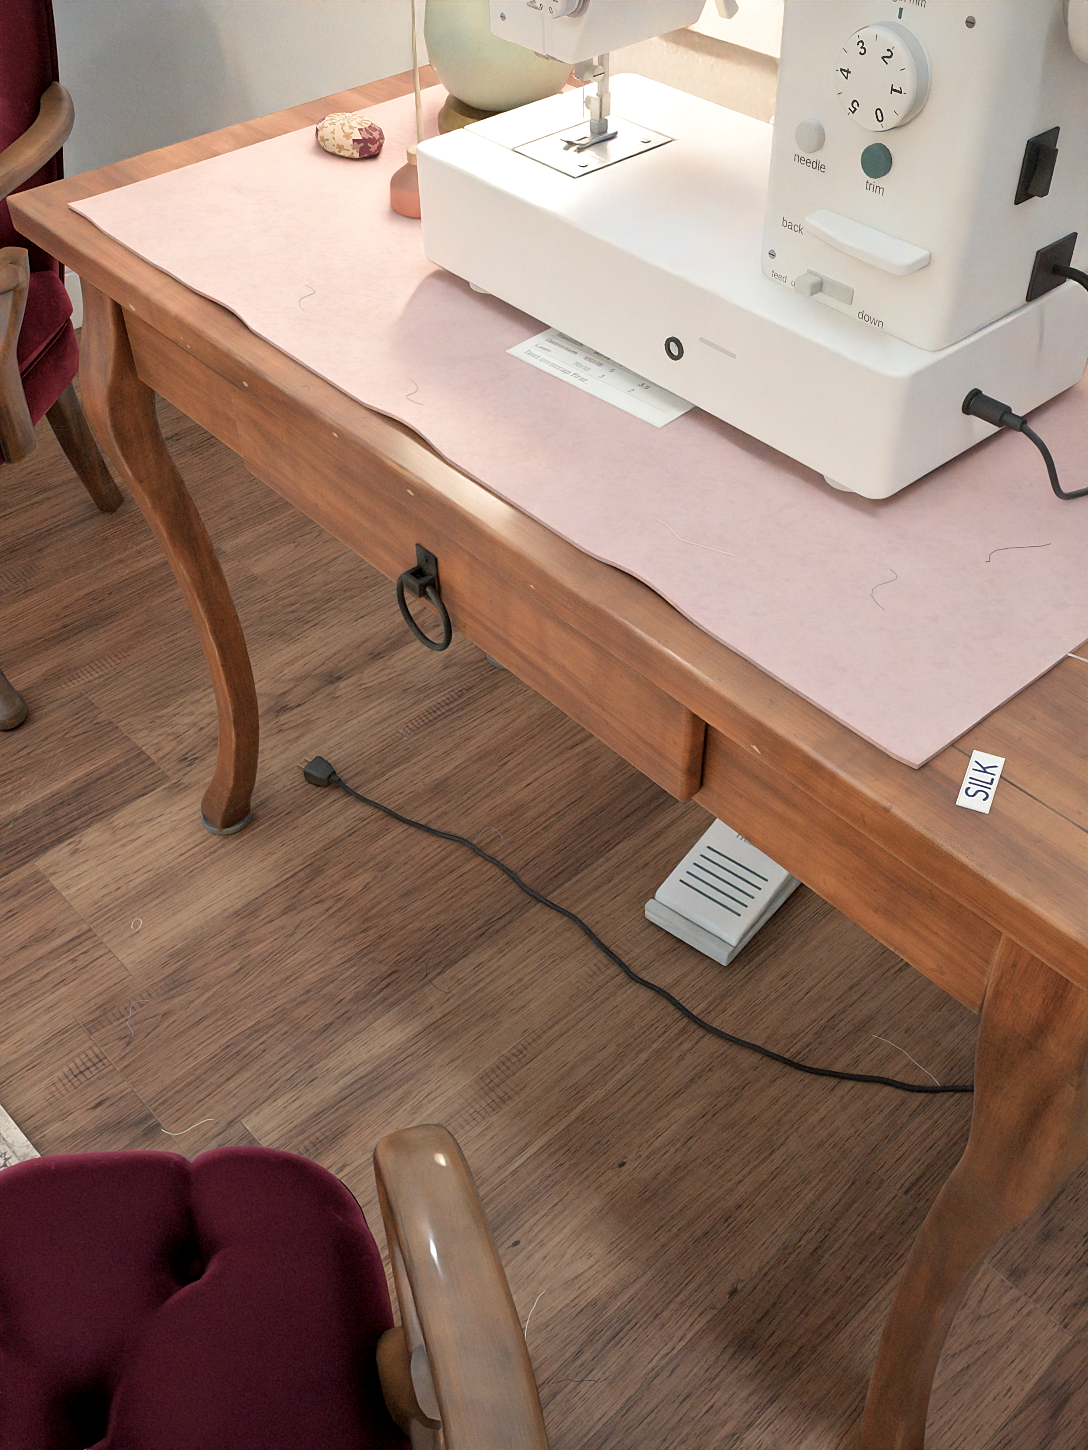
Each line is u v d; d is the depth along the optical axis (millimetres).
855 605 769
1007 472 857
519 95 1178
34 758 1775
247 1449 759
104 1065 1453
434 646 985
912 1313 998
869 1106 1403
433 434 897
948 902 730
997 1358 1225
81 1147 1386
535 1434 586
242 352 984
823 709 713
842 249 753
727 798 843
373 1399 794
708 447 883
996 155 708
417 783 1732
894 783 677
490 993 1508
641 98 1049
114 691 1863
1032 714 710
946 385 794
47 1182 877
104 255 1095
